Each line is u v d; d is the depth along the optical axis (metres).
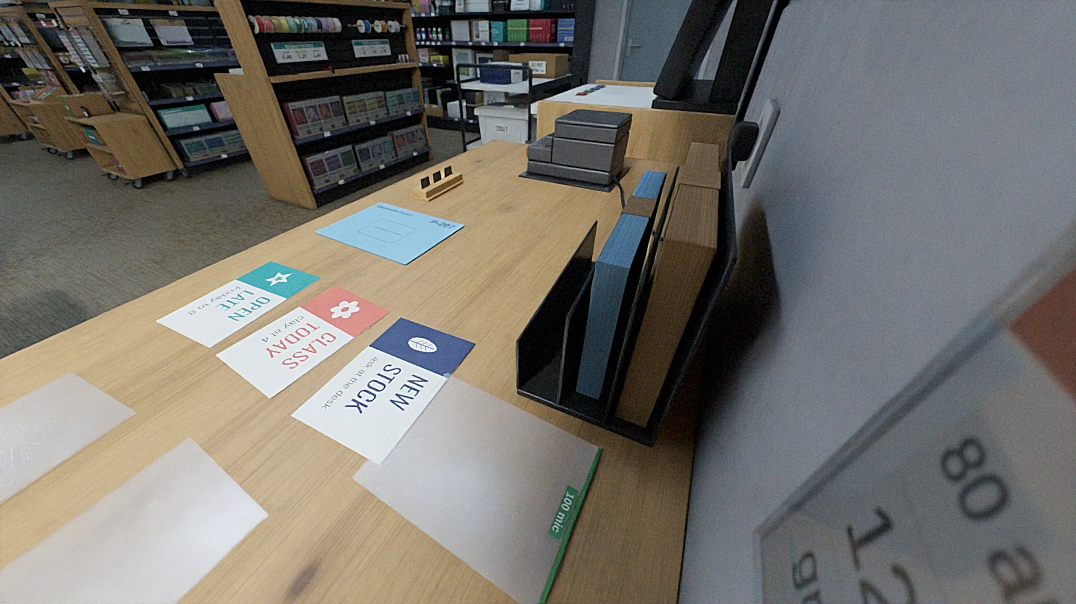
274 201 2.923
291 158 2.555
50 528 0.231
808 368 0.134
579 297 0.254
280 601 0.201
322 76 2.518
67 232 2.482
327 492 0.249
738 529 0.151
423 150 3.640
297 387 0.322
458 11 4.396
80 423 0.293
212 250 2.273
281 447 0.276
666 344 0.225
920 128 0.110
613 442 0.278
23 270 2.089
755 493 0.146
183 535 0.228
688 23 0.792
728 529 0.162
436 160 3.830
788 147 0.274
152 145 3.124
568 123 0.687
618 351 0.346
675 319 0.211
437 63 4.655
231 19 2.088
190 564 0.215
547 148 0.736
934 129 0.103
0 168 3.646
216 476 0.258
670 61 0.844
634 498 0.245
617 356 0.341
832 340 0.123
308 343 0.366
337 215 0.621
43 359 0.350
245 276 0.466
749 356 0.210
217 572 0.212
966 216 0.081
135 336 0.376
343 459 0.268
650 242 0.539
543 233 0.564
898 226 0.105
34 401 0.311
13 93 4.395
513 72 2.117
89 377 0.332
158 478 0.257
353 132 2.997
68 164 3.749
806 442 0.119
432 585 0.207
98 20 2.650
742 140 0.400
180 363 0.346
